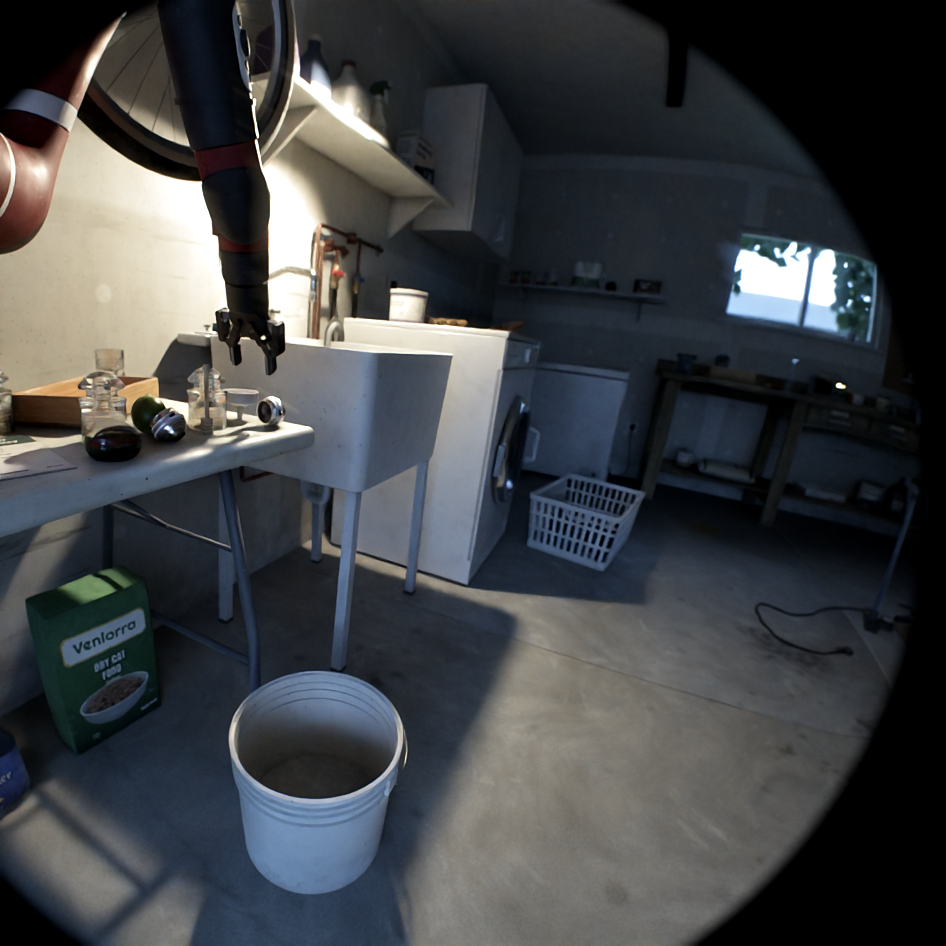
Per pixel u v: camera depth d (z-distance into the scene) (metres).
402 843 0.870
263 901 0.736
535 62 2.280
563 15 1.800
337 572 1.894
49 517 0.471
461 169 2.194
